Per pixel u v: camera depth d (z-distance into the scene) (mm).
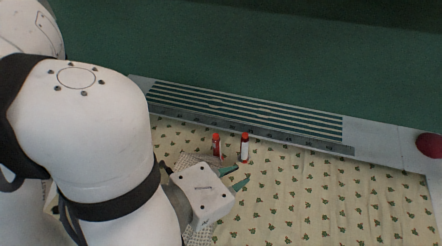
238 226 543
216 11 620
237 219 552
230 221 549
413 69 592
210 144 677
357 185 601
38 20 220
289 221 549
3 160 160
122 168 188
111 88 169
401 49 567
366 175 618
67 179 180
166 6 647
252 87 763
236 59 706
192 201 386
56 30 244
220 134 698
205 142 682
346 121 727
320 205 571
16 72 151
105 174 182
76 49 851
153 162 241
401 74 609
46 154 157
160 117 739
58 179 185
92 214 208
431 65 575
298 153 658
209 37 678
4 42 185
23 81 150
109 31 757
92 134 158
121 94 172
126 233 226
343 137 691
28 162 163
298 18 579
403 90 638
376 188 596
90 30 774
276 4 570
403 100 658
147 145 206
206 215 375
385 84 639
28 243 305
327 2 539
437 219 551
